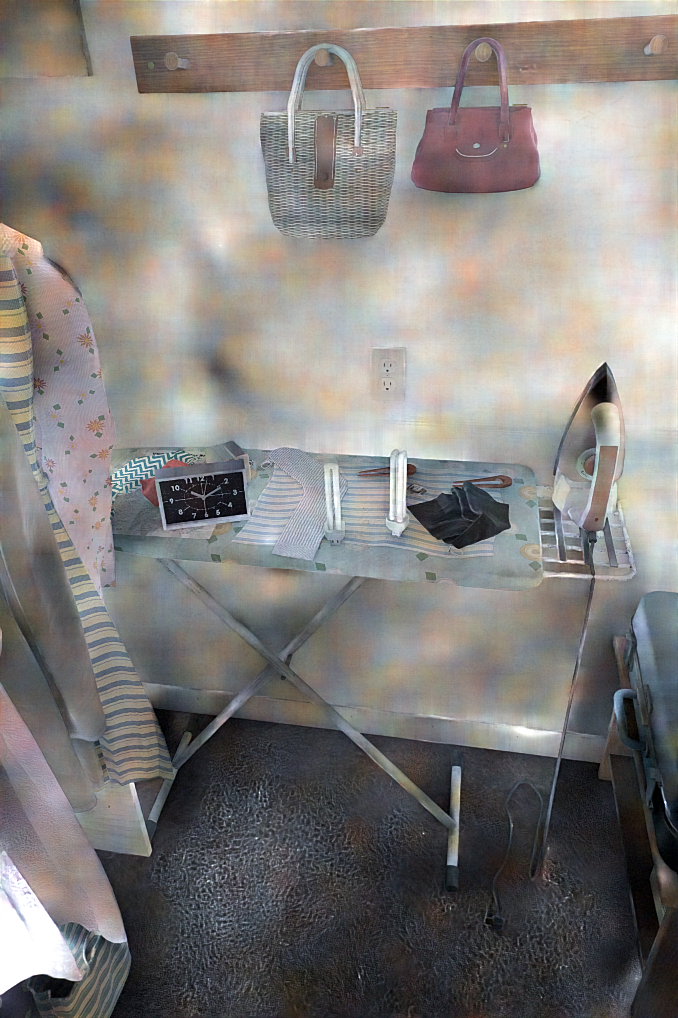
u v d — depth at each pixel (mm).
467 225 1322
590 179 1250
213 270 1449
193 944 1639
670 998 1433
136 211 1414
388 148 1205
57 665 941
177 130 1323
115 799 1699
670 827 1222
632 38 1125
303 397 1563
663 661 1422
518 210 1295
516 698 1924
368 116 1202
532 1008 1517
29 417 922
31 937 995
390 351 1468
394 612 1840
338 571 1262
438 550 1267
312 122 1216
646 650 1476
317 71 1219
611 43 1133
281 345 1508
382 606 1836
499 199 1291
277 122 1228
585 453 1287
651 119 1191
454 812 1844
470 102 1221
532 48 1153
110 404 1657
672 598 1565
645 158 1221
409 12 1171
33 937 992
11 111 1357
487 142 1167
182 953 1625
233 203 1373
